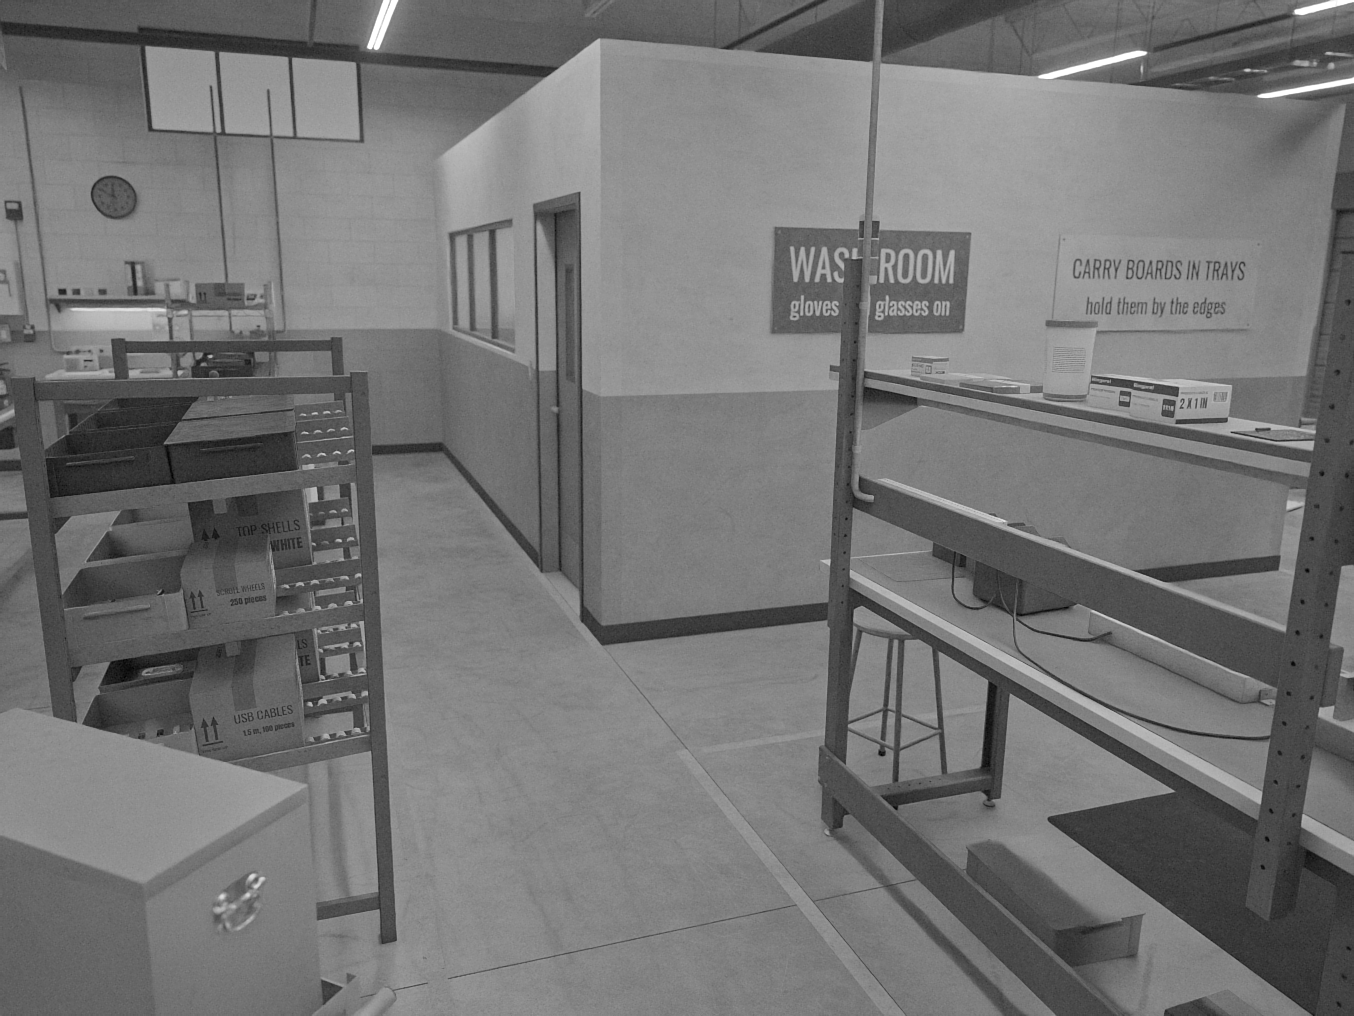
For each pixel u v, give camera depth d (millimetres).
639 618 5124
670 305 4841
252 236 9419
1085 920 2745
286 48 8718
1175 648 2337
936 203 5198
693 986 2665
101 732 1578
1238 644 1792
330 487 8658
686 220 4782
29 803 1368
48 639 2381
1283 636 1709
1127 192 5571
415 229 9877
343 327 9843
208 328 9455
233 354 5335
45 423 9177
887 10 6706
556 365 6049
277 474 2512
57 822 1323
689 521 5106
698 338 4922
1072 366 2384
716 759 3906
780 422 5160
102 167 8919
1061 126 5348
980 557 2464
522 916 2944
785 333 5068
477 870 3166
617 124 4584
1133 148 5525
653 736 4093
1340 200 12222
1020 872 2963
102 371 9014
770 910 2990
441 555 6643
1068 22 11694
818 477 5299
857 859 3252
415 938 2842
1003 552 2382
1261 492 6363
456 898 3024
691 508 5095
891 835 2960
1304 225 6033
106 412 3114
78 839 1284
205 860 1275
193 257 9294
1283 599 5956
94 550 2972
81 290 9056
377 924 2901
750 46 10599
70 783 1422
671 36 10309
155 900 1213
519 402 6626
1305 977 2720
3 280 8708
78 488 2402
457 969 2719
